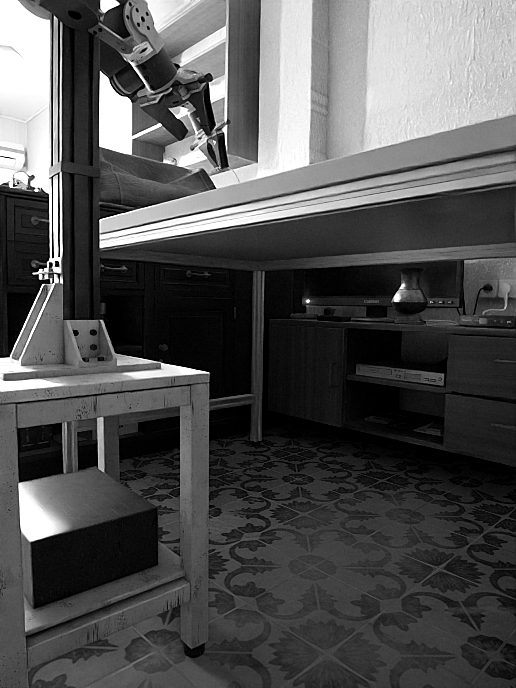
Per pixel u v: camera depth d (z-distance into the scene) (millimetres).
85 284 787
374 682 749
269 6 2536
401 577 1053
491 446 1509
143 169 1963
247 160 2741
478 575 1061
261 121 2616
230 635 856
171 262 1692
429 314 2112
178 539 1212
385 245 1381
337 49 2387
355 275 2085
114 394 674
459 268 1785
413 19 2093
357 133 2329
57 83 753
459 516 1369
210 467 1761
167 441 1959
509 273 1868
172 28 2998
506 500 1487
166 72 760
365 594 988
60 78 743
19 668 611
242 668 776
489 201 788
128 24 690
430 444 1675
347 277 2112
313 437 2190
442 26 2003
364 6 2265
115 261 1728
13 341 1597
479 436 1535
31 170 5360
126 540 763
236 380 2156
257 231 1166
